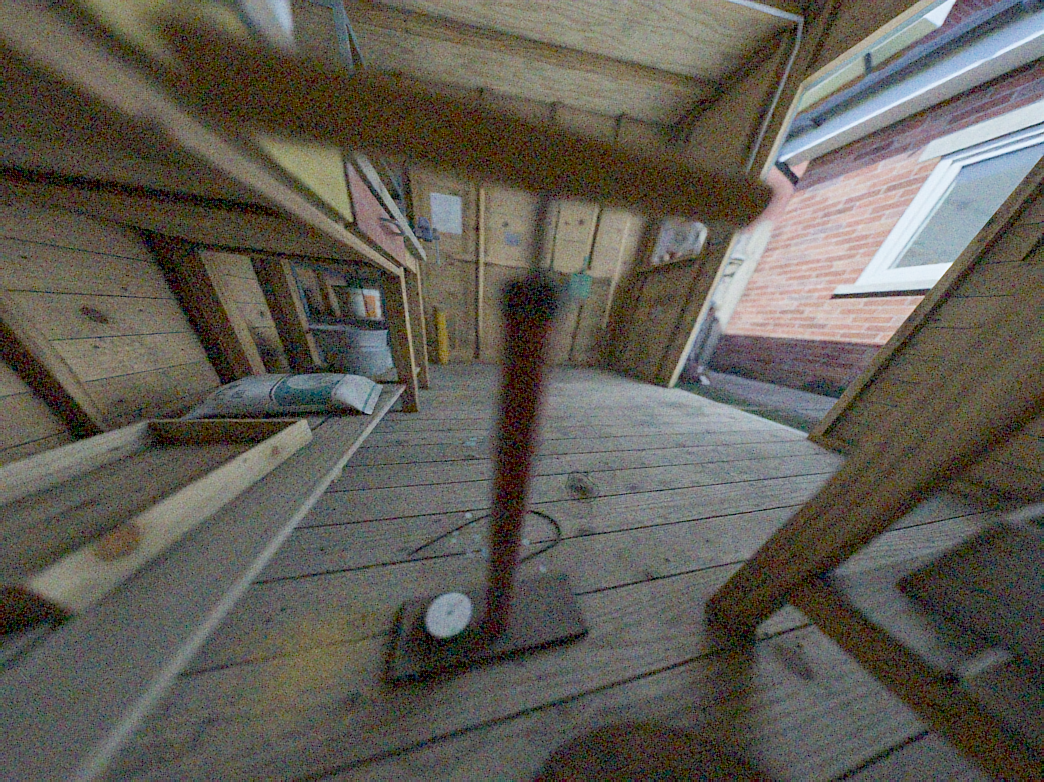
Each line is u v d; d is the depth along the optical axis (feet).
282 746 0.853
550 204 0.394
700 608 1.380
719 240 5.086
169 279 2.498
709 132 5.470
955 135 5.182
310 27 3.122
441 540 1.671
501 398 0.537
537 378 0.504
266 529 1.122
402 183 5.687
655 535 1.847
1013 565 0.762
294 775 0.803
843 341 6.772
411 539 1.662
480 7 3.795
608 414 4.288
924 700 0.743
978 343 0.648
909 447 0.751
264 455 1.452
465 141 0.318
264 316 3.684
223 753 0.832
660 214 0.434
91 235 1.977
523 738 0.907
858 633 0.866
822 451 3.483
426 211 6.020
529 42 4.240
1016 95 4.618
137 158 0.895
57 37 0.437
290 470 1.526
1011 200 2.407
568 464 2.685
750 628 1.277
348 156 0.331
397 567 1.476
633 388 6.263
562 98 5.383
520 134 0.322
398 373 3.390
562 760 0.776
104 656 0.698
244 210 1.252
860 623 0.873
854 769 0.897
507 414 0.544
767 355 8.473
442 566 1.502
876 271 6.344
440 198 5.951
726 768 0.764
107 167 0.979
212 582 0.899
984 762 0.657
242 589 0.916
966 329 2.711
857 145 6.477
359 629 1.179
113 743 0.578
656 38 4.210
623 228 7.098
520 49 4.259
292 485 1.403
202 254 2.440
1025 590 0.747
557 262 7.189
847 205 6.661
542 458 2.764
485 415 3.837
